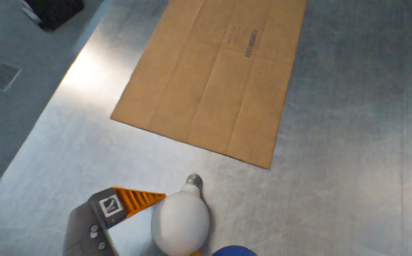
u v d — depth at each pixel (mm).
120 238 318
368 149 357
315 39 438
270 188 338
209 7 470
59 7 1569
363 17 456
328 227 317
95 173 352
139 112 385
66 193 342
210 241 314
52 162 360
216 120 377
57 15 1592
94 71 422
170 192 339
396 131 366
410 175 325
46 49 1577
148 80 408
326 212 324
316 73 410
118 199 232
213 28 449
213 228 320
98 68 424
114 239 317
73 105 396
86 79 416
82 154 364
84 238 189
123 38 449
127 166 355
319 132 369
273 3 470
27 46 1590
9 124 1373
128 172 351
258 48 429
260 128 370
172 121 378
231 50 428
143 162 357
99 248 192
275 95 391
